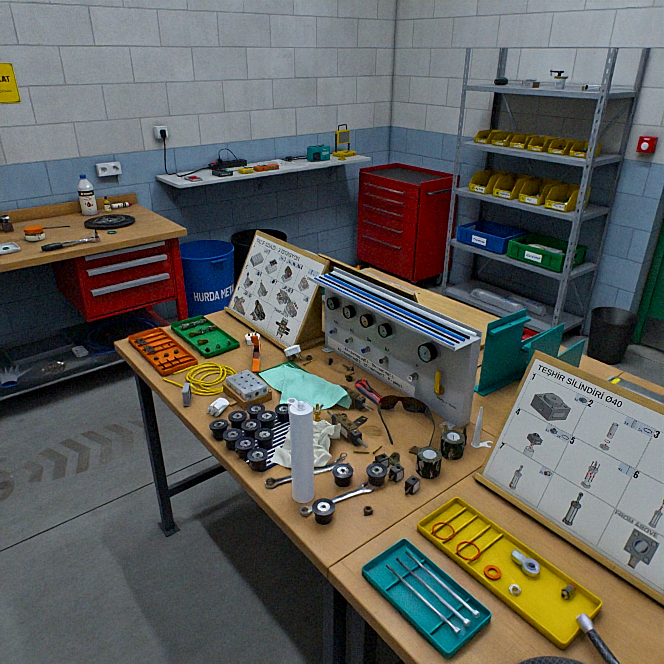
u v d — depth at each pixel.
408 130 4.639
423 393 1.557
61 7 3.010
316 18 3.982
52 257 2.734
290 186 4.359
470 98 4.086
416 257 4.315
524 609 0.999
